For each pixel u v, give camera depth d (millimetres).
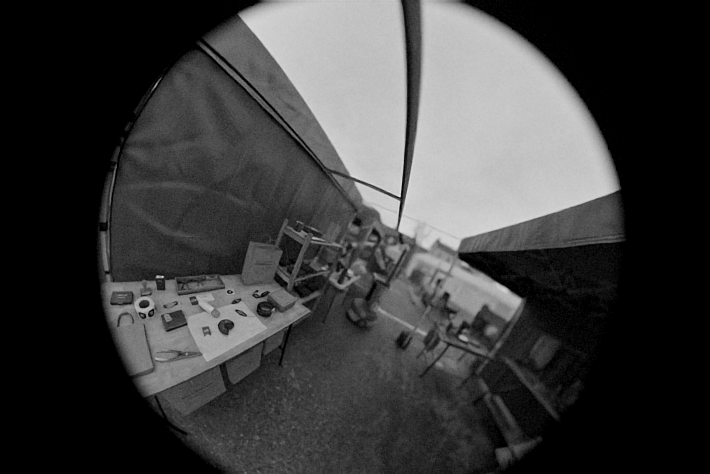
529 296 1303
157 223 213
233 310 497
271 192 897
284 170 908
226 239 695
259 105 420
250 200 766
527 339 952
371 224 3088
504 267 1569
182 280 352
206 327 301
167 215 261
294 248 1481
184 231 386
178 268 382
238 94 275
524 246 590
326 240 1370
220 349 282
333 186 1595
